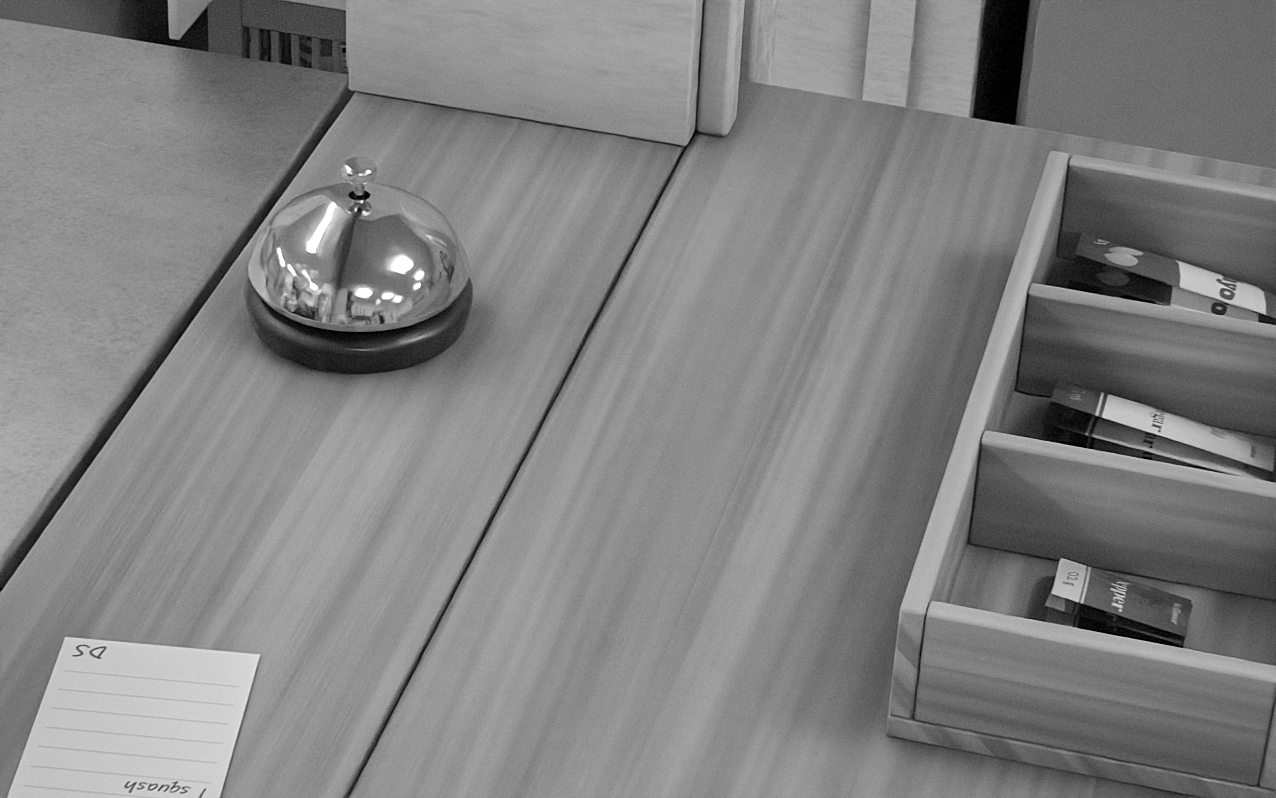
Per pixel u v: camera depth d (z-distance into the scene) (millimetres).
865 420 1184
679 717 1041
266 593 1084
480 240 1275
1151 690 1002
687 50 1318
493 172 1319
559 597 1090
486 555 1107
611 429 1172
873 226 1297
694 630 1078
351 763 1015
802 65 2390
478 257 1265
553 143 1340
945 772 1024
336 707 1037
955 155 1347
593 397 1189
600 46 1327
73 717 1026
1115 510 1088
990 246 1289
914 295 1256
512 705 1042
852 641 1077
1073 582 1077
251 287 1215
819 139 1353
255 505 1125
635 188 1313
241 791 1002
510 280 1252
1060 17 2298
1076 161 1245
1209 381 1166
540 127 1351
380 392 1185
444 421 1172
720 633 1078
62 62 1380
